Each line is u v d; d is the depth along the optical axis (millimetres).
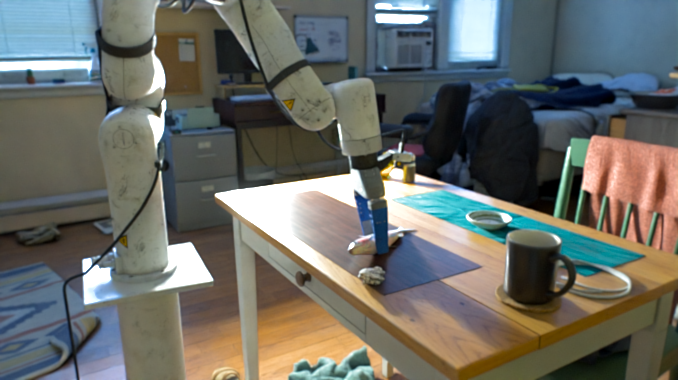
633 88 4384
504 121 3297
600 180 1406
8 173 3252
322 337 2105
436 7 4706
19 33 3139
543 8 5361
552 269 779
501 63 5215
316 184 1529
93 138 3457
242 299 1468
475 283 882
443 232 1126
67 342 1998
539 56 5492
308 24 4052
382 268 941
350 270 934
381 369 1894
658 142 2555
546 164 3612
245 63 3657
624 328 924
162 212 989
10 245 3113
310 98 866
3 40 3107
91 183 3513
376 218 948
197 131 3283
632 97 2712
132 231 952
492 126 3284
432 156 3016
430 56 4599
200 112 3357
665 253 1006
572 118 3654
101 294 919
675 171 1263
